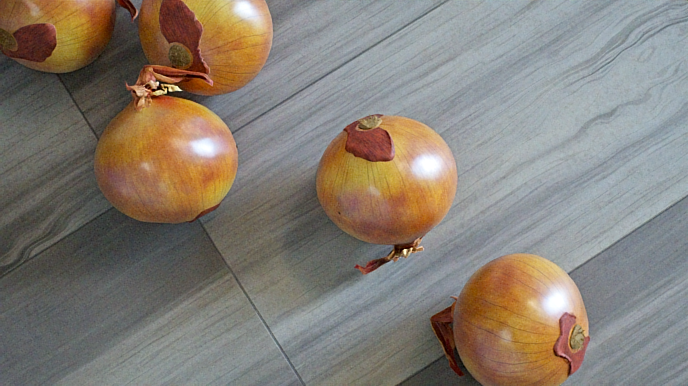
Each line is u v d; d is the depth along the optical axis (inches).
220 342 21.18
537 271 18.90
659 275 21.38
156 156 18.79
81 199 21.69
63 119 21.98
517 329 18.30
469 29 22.28
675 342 21.15
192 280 21.39
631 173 21.74
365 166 18.88
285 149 21.85
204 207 19.72
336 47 22.22
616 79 22.08
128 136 18.98
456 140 21.87
